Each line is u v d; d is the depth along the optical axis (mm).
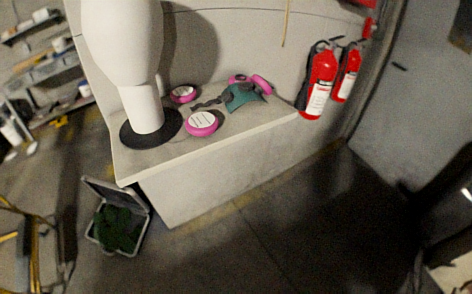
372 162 1529
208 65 572
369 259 955
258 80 493
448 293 510
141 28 229
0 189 1172
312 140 1450
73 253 942
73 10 268
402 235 1032
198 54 529
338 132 1730
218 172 1013
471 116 579
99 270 901
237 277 958
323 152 1702
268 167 1313
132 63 262
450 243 682
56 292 711
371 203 1278
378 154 1443
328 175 1503
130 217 1197
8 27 1070
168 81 538
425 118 937
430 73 788
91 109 2232
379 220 1159
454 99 675
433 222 824
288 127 1098
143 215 1211
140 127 407
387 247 990
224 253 1066
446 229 714
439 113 817
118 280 880
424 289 671
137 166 359
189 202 1065
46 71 1437
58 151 1642
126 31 216
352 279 879
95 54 239
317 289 871
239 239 1134
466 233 564
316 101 819
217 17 473
